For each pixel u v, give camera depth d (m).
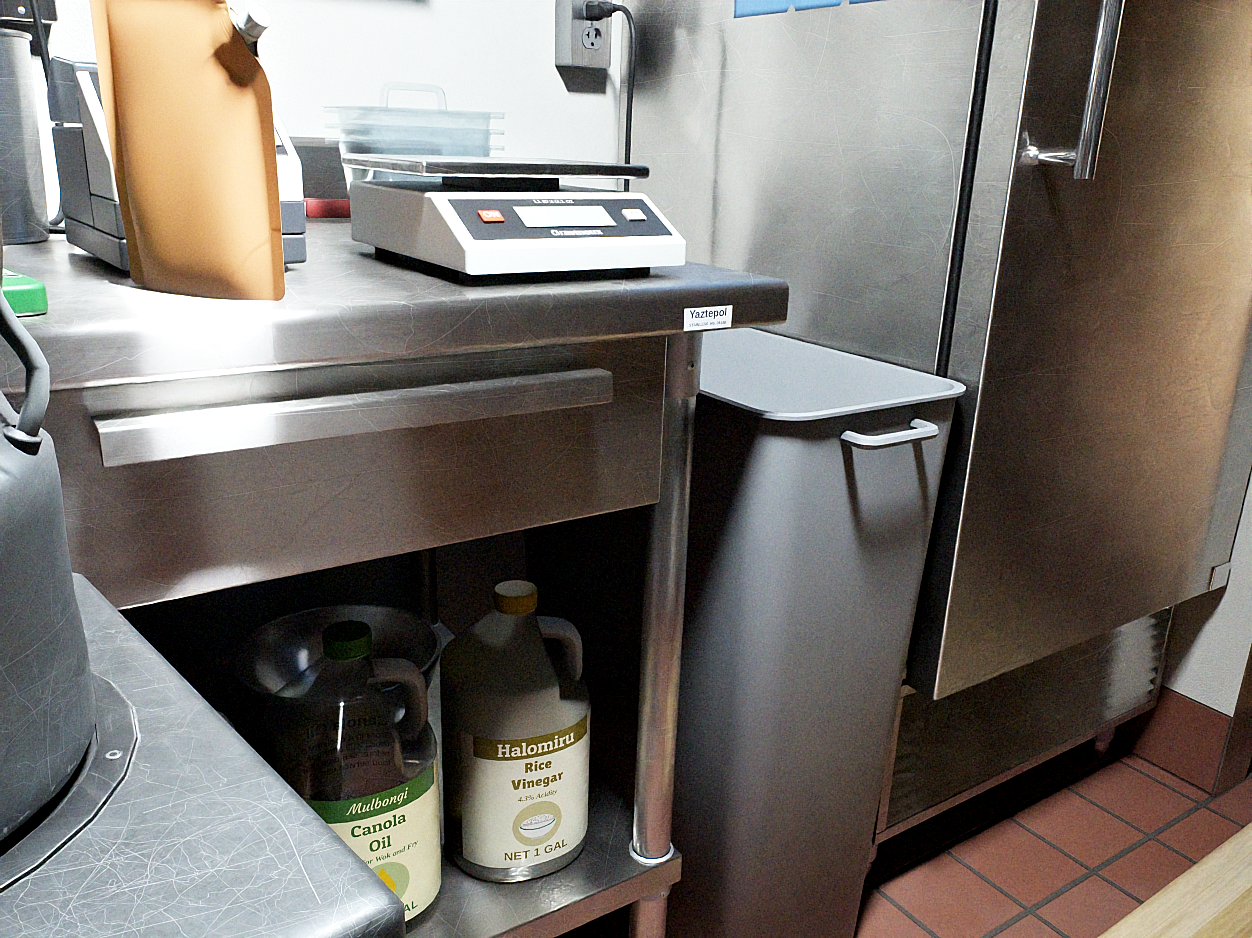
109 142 0.688
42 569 0.287
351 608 1.417
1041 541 1.260
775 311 0.879
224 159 0.646
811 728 1.119
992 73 1.037
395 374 0.725
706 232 1.454
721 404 0.997
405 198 0.840
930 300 1.141
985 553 1.199
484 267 0.770
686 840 1.219
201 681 1.393
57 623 0.297
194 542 0.678
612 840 1.108
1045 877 1.473
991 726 1.439
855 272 1.228
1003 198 1.048
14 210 0.914
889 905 1.408
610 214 0.859
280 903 0.267
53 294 0.672
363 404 0.682
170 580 0.676
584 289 0.782
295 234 0.812
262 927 0.259
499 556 1.710
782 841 1.155
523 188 0.889
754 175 1.353
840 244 1.242
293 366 0.661
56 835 0.287
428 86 1.422
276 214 0.658
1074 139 1.075
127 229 0.708
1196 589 1.544
